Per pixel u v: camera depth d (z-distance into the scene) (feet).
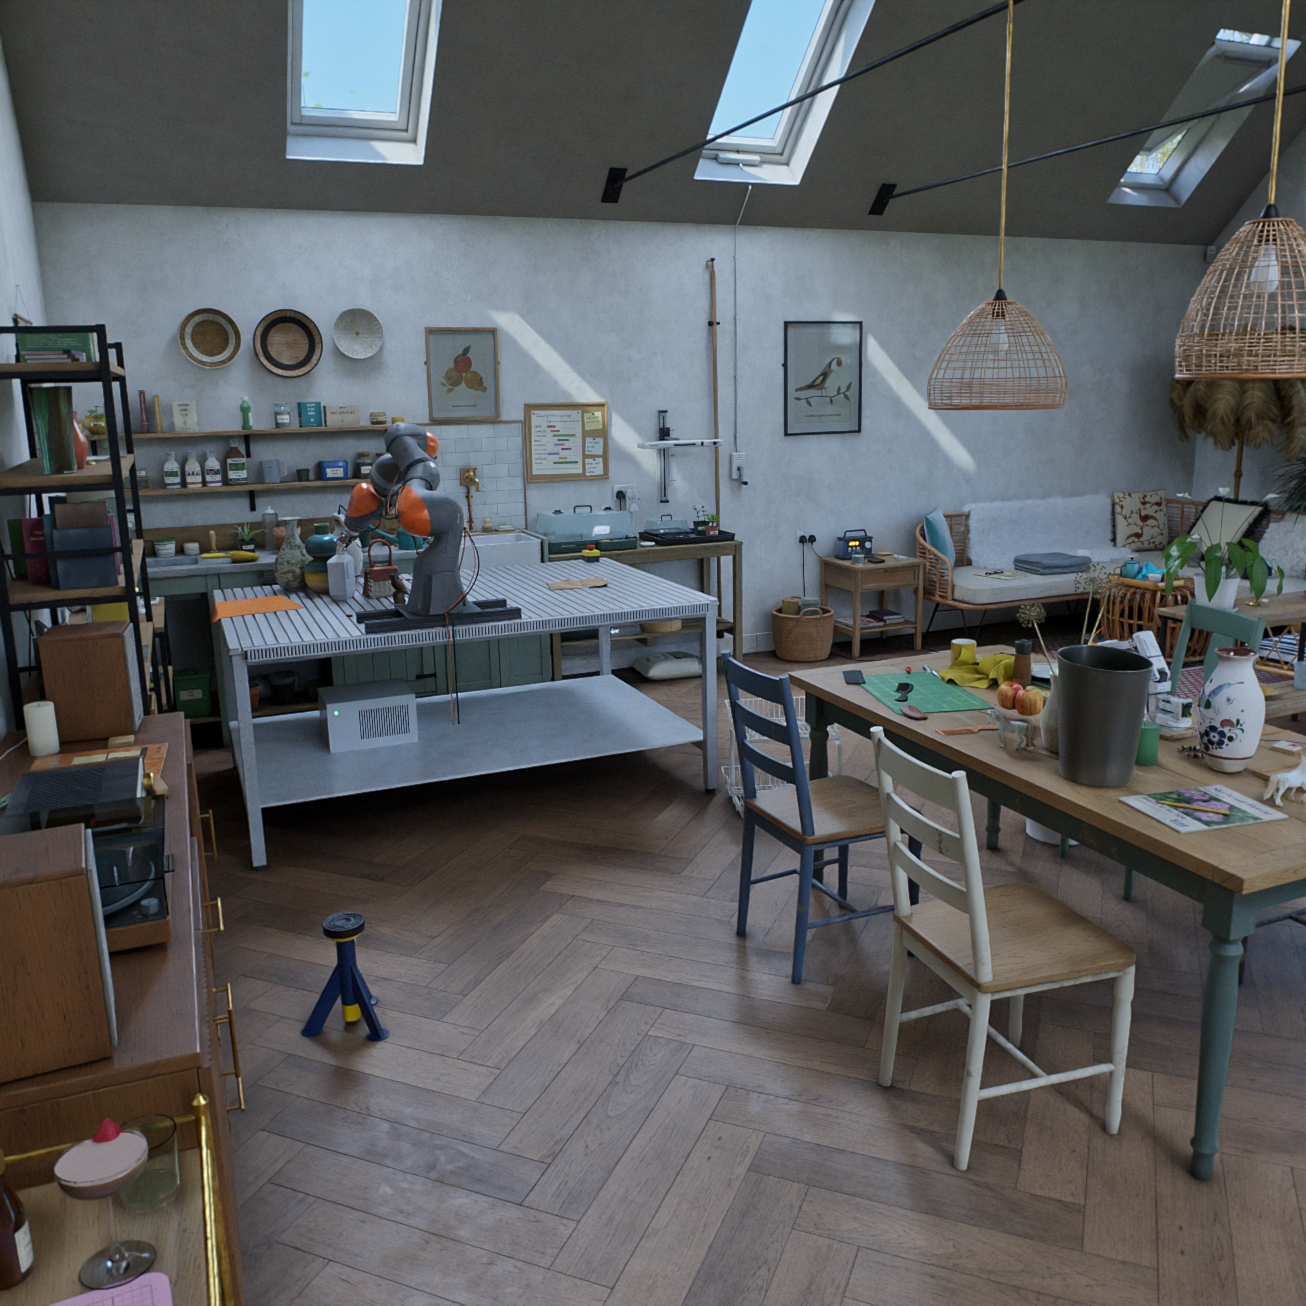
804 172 21.439
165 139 17.271
